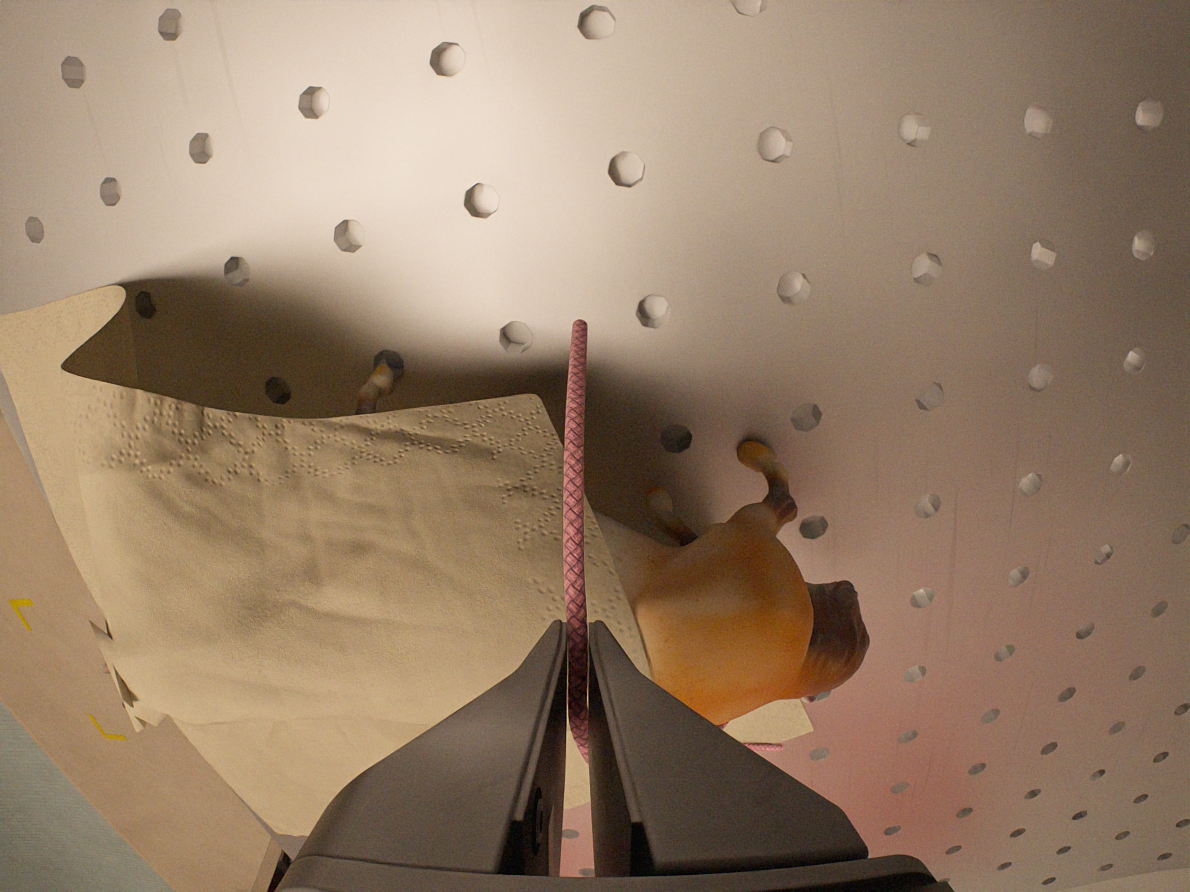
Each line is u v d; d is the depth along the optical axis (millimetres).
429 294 249
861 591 304
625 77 213
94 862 2332
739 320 250
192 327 256
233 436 166
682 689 161
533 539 169
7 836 2287
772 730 346
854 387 260
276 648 143
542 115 219
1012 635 316
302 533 162
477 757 75
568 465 132
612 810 80
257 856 2099
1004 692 336
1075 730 354
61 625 1609
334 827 57
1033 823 401
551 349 257
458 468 184
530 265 243
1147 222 221
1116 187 216
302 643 146
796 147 221
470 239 239
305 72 211
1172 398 254
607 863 85
